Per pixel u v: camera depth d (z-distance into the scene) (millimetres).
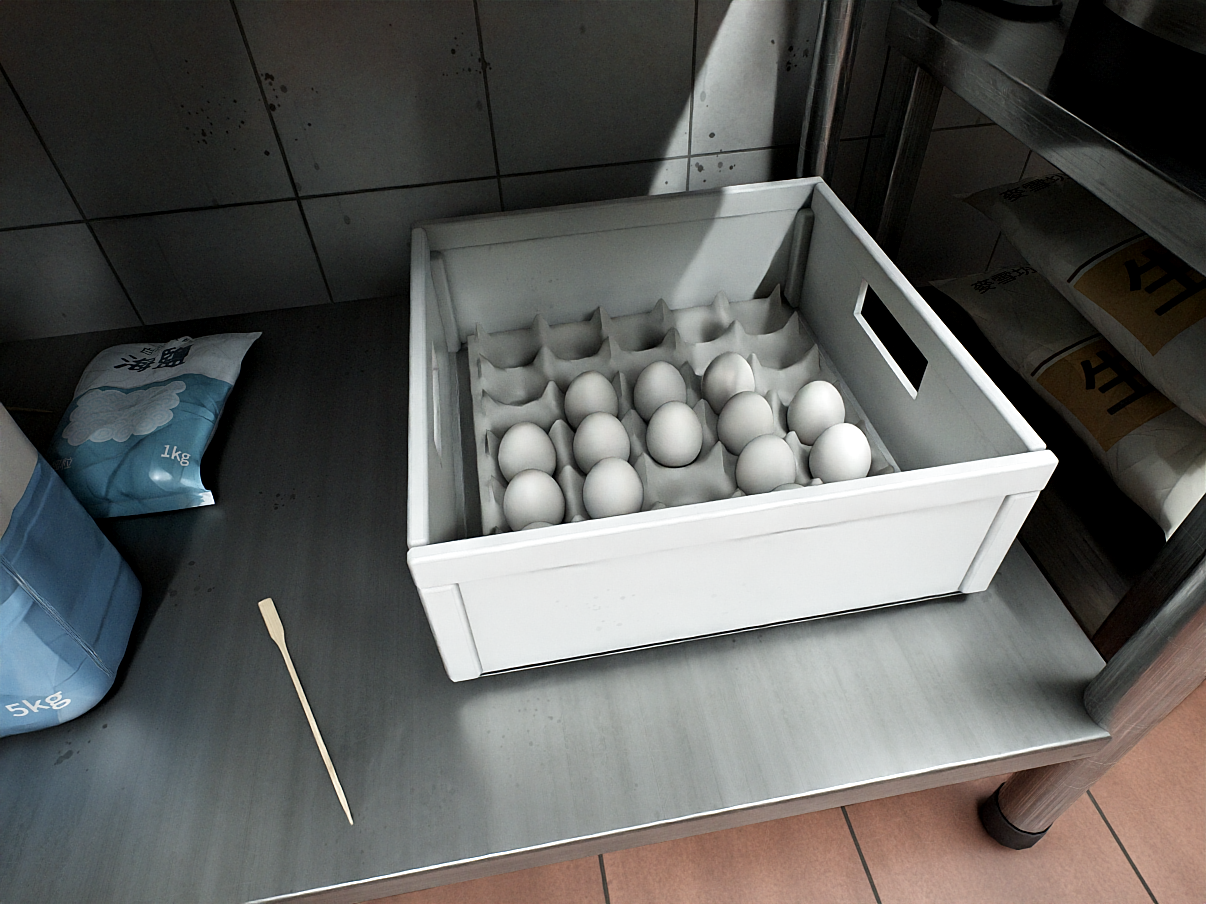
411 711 477
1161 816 607
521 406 625
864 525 438
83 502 585
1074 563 625
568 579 425
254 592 544
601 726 466
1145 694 421
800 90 770
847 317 640
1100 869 582
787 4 711
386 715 475
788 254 713
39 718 459
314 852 420
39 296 782
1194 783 624
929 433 537
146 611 536
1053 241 675
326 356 738
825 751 451
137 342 764
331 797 441
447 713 475
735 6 705
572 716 471
